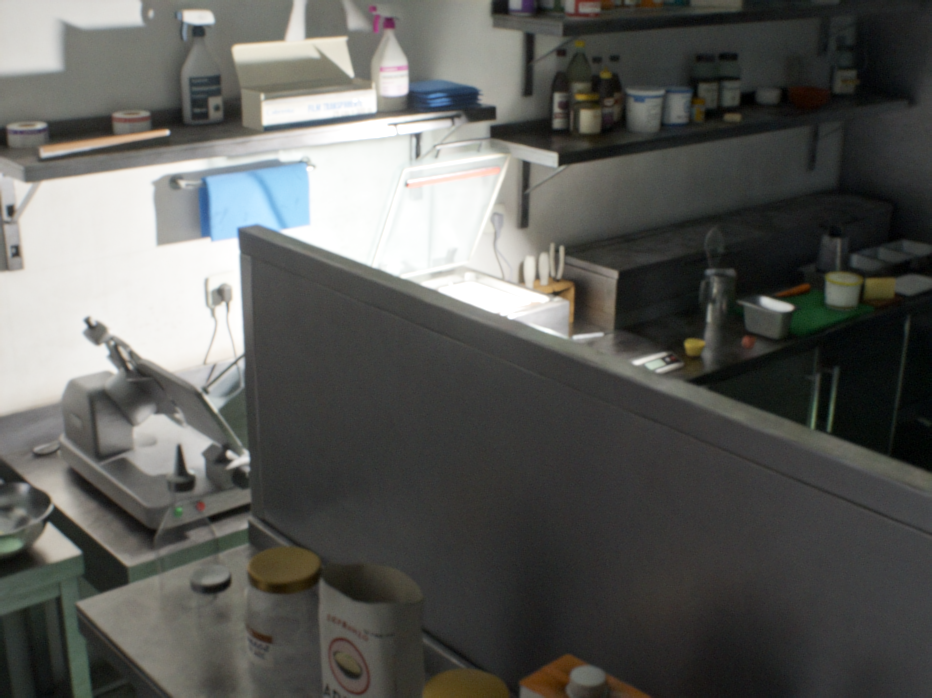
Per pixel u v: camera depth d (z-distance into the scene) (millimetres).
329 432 1392
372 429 1324
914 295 4361
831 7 4201
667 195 4390
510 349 1123
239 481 2704
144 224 3133
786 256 4451
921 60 4654
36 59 2840
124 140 2770
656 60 4162
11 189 2873
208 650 1352
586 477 1085
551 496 1126
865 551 879
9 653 3224
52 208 2966
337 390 1360
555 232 4083
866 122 4889
